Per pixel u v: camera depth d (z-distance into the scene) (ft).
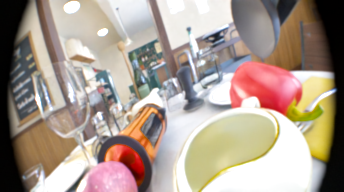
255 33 0.321
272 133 0.374
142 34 27.335
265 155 0.209
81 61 18.008
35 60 5.210
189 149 0.435
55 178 1.239
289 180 0.185
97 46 23.523
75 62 16.520
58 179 1.221
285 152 0.207
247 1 0.292
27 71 5.216
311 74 0.929
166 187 0.650
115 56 26.946
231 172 0.194
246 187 0.192
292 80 0.474
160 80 21.261
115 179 0.475
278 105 0.446
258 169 0.199
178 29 6.150
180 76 1.381
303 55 1.855
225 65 6.238
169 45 6.121
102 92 16.828
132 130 0.705
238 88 0.561
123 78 27.616
